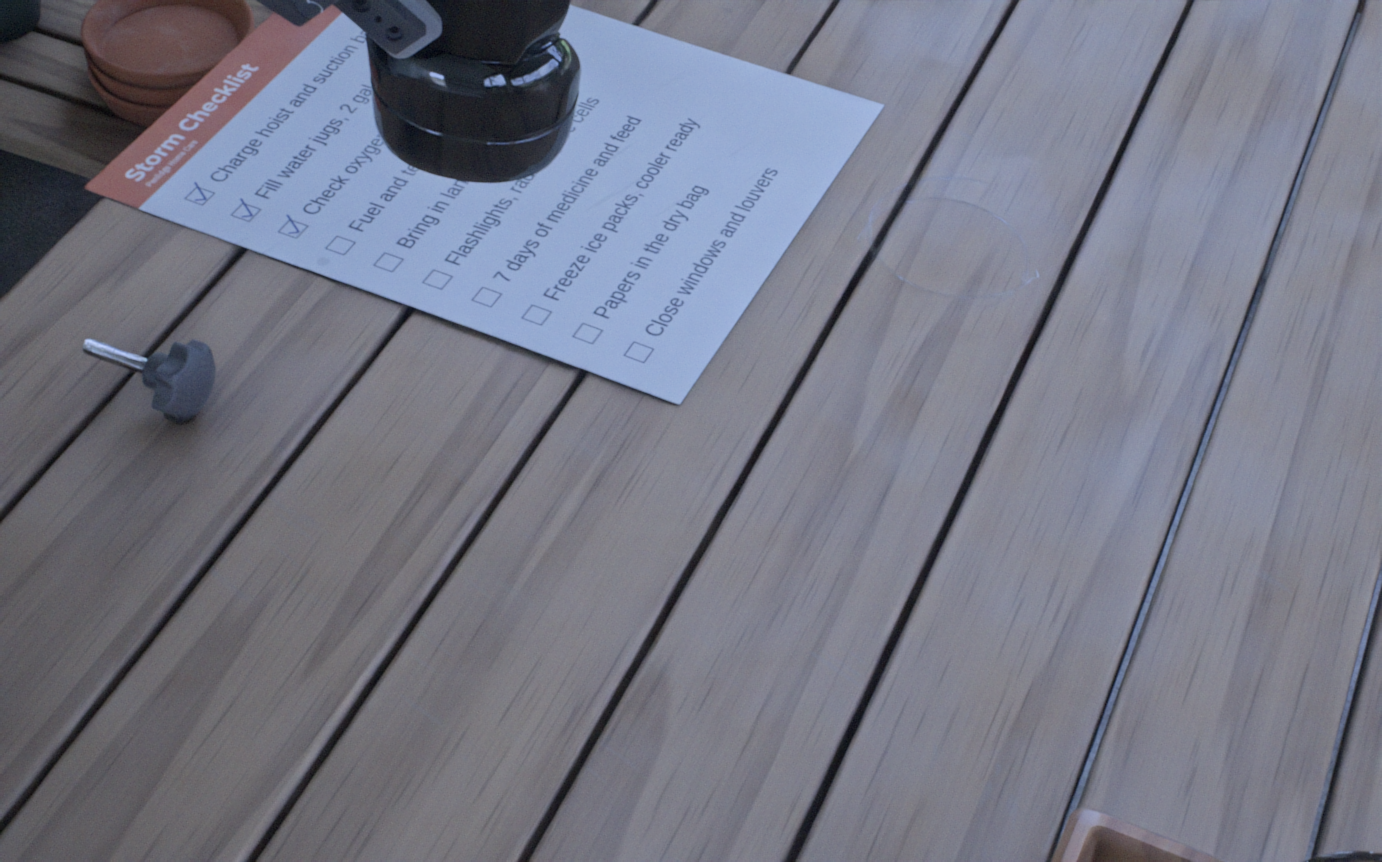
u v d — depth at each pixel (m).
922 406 0.861
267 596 0.772
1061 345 0.893
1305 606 0.800
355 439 0.829
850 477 0.831
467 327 0.877
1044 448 0.850
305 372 0.852
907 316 0.898
